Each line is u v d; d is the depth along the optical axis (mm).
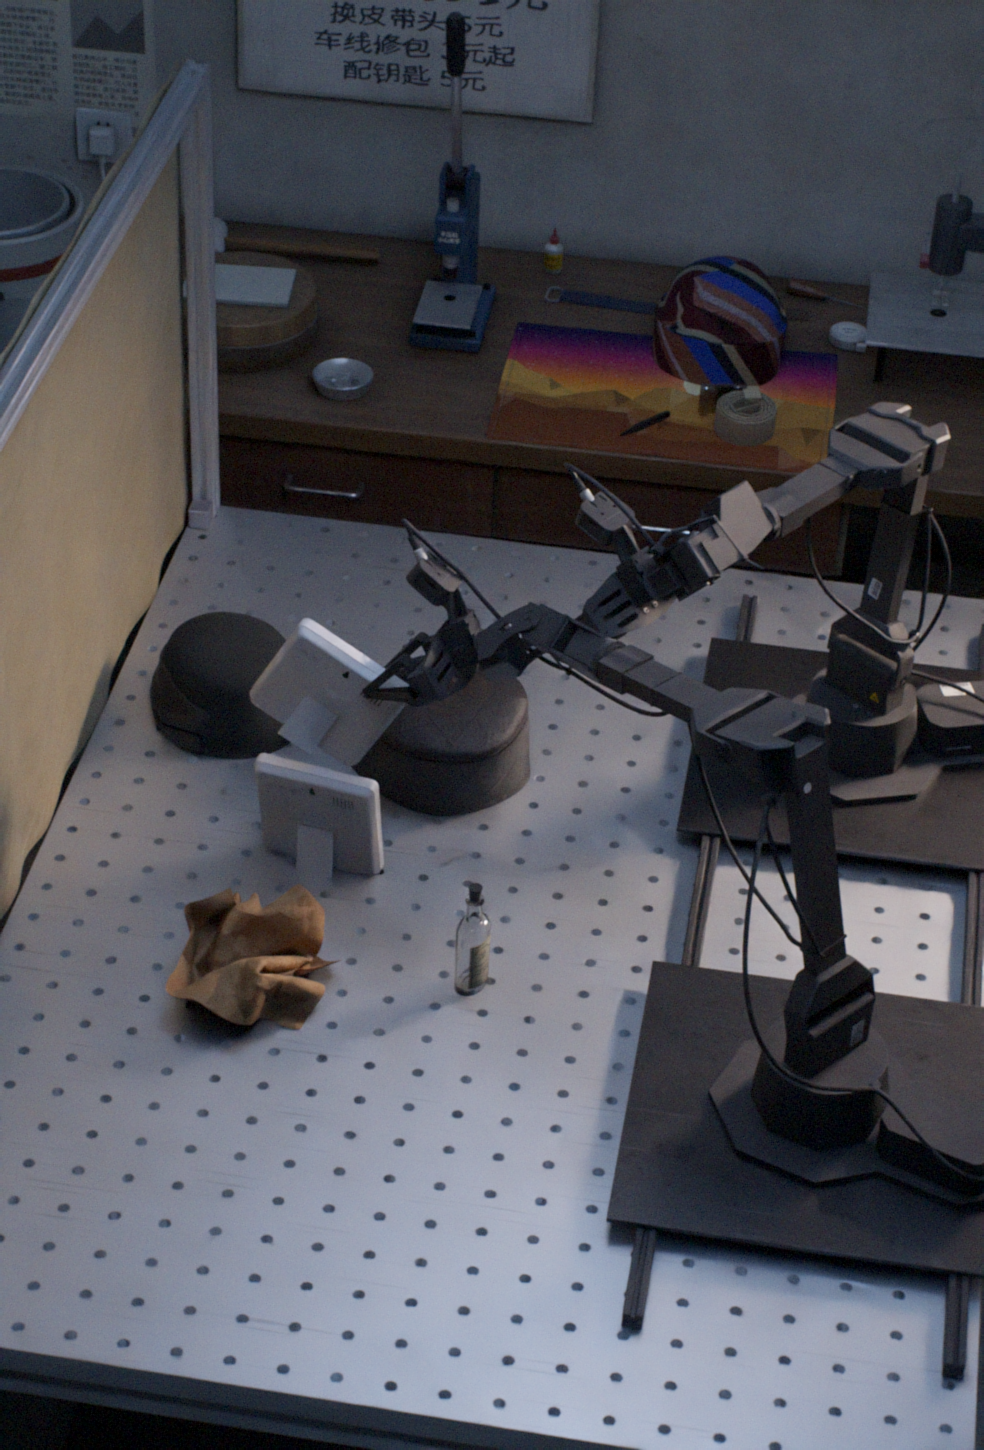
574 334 4092
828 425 3918
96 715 3414
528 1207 2825
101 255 3043
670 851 3267
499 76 4118
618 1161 2842
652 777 3374
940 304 3966
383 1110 2924
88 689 3365
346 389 3910
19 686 3093
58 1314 2696
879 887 3230
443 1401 2630
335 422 3883
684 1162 2845
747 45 4052
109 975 3070
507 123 4179
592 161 4195
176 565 3689
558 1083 2964
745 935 2662
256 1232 2786
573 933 3150
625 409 3934
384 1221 2804
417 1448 2665
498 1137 2899
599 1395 2642
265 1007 3000
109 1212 2800
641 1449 2595
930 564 4433
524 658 2970
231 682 3339
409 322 4106
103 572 3382
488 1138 2898
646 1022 3003
